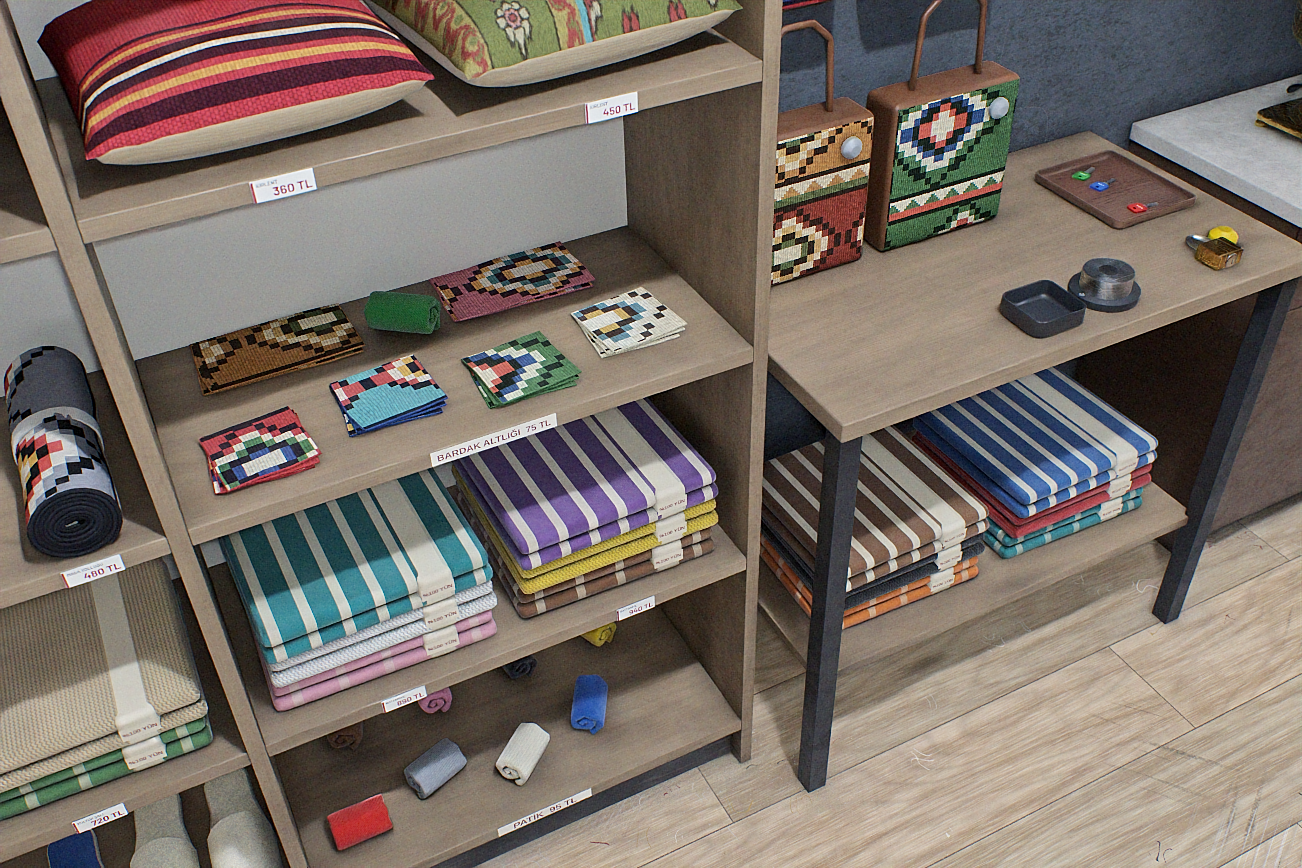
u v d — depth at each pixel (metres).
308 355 1.579
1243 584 2.422
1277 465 2.382
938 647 2.320
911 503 2.025
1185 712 2.185
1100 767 2.101
